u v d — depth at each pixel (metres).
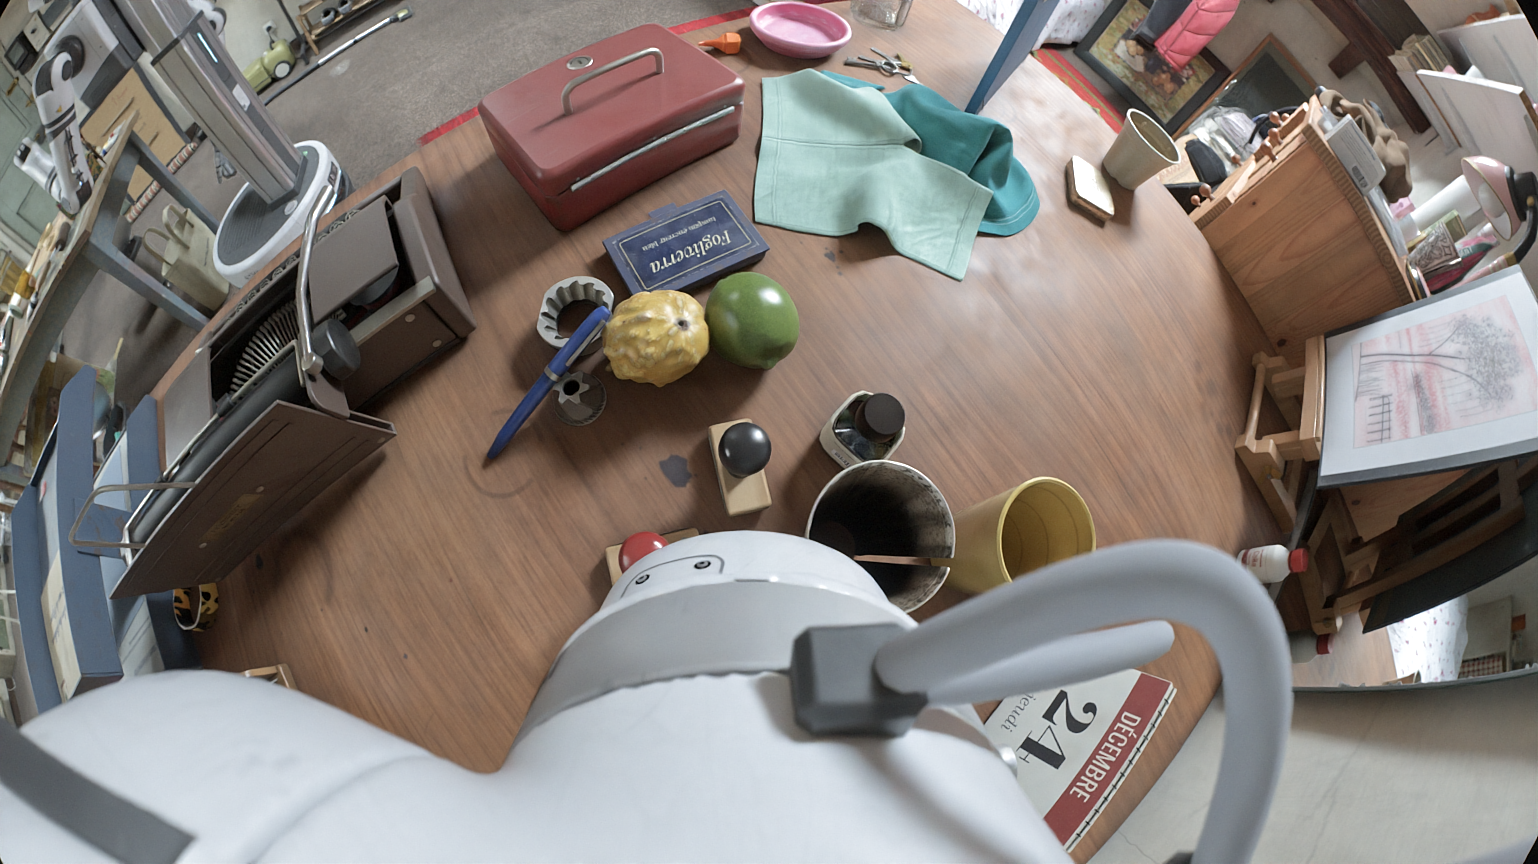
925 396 0.368
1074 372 0.393
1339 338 0.326
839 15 0.513
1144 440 0.386
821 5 0.518
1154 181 0.512
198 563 0.194
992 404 0.373
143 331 0.931
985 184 0.405
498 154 0.374
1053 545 0.276
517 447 0.324
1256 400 0.411
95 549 0.136
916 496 0.250
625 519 0.320
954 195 0.407
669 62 0.350
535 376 0.339
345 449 0.259
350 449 0.265
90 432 0.158
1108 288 0.430
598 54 0.348
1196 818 0.231
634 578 0.105
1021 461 0.364
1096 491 0.365
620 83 0.337
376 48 1.419
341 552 0.285
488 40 1.439
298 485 0.243
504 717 0.274
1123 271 0.442
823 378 0.362
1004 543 0.328
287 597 0.266
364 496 0.299
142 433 0.241
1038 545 0.291
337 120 1.274
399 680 0.268
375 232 0.251
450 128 1.278
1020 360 0.388
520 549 0.306
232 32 0.958
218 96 0.464
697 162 0.406
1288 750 0.200
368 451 0.288
